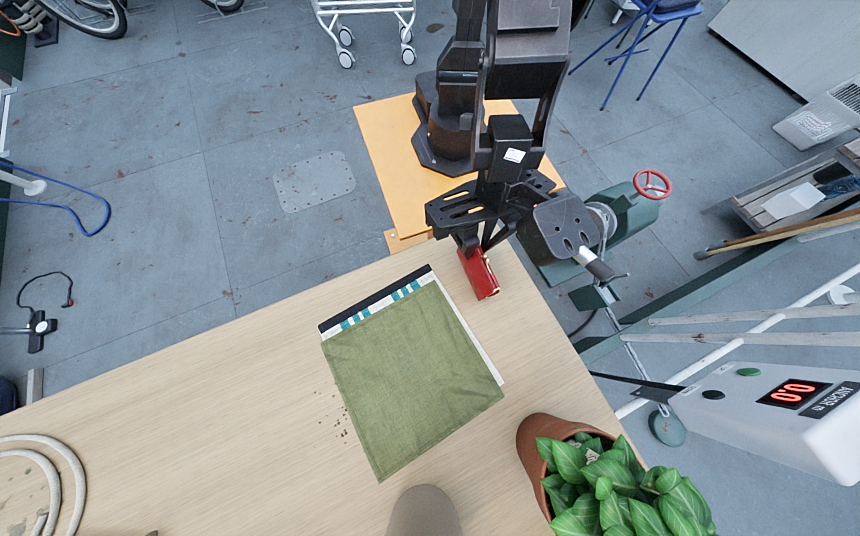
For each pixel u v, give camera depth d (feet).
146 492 0.875
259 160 4.758
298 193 4.512
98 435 0.929
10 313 3.739
